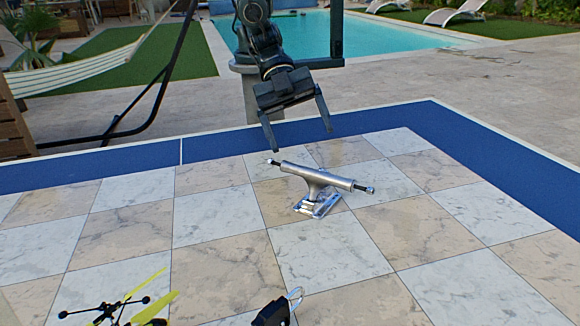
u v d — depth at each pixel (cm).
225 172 73.9
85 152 86.4
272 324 38.2
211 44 660.6
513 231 53.3
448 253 50.0
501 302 42.4
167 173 74.8
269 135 63.3
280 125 95.3
